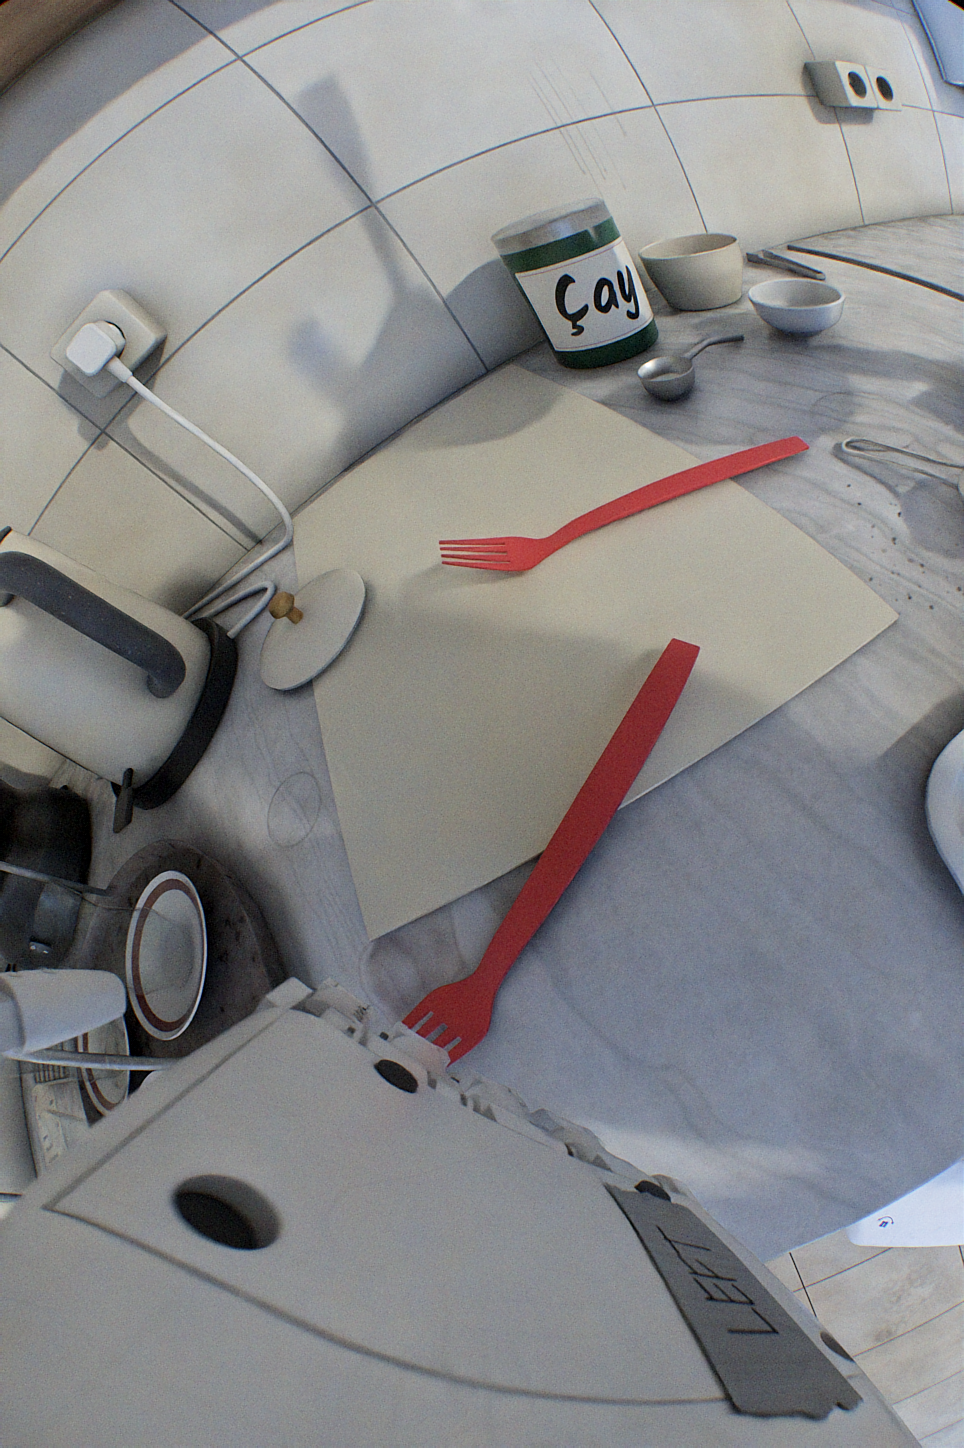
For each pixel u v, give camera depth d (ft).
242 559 1.506
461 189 0.786
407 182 0.737
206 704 1.069
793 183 0.759
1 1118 0.905
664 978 0.469
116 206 0.499
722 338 0.803
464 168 0.731
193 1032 0.735
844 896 0.410
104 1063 0.364
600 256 0.746
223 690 1.115
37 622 0.754
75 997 0.193
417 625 0.876
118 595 0.952
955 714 0.405
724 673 0.569
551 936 0.550
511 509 0.897
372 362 1.158
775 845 0.471
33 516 1.044
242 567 1.467
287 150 0.563
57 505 1.065
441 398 1.316
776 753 0.509
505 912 0.590
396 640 0.887
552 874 0.551
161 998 0.785
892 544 0.514
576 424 0.931
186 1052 0.723
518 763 0.660
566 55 0.407
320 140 0.567
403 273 0.965
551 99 0.553
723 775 0.532
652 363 0.840
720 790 0.527
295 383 1.130
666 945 0.484
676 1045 0.430
